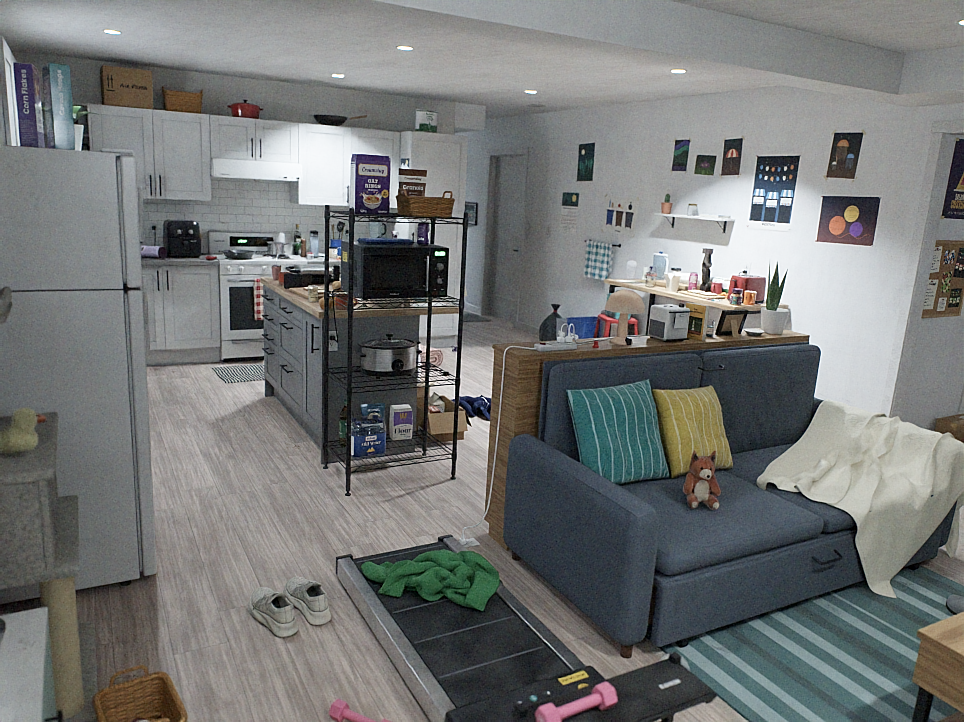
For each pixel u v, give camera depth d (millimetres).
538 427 3304
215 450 4413
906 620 2972
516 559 3292
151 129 6025
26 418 2058
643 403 3134
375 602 2726
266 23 4215
